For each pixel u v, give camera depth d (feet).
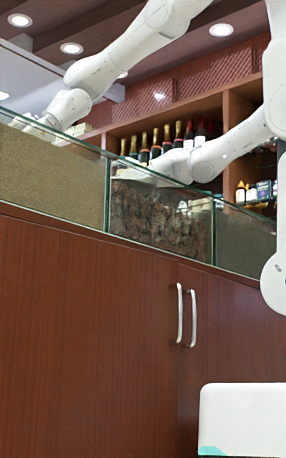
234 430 5.176
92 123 18.367
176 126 16.020
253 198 13.646
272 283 5.903
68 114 6.934
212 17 14.593
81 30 14.971
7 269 5.085
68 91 7.023
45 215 5.431
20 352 5.039
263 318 7.248
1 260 5.066
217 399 5.291
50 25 15.468
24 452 4.932
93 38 15.206
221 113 15.389
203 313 6.494
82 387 5.331
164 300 6.029
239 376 6.774
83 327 5.430
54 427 5.117
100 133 16.440
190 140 14.960
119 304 5.700
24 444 4.941
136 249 5.926
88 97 7.015
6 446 4.852
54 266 5.352
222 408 5.257
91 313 5.502
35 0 14.030
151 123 15.898
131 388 5.633
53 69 16.442
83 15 15.027
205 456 5.244
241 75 15.158
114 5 14.488
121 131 16.317
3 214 5.165
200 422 5.326
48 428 5.084
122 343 5.651
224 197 13.894
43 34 15.739
